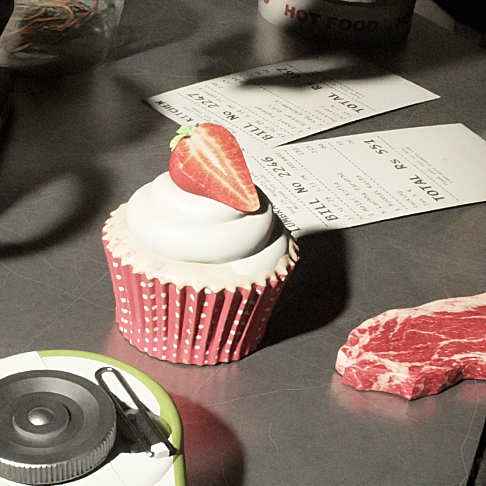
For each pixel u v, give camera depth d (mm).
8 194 537
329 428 429
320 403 440
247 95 650
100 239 515
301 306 492
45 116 605
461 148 630
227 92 651
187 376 444
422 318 477
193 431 419
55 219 524
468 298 494
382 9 729
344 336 478
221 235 427
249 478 402
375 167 596
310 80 677
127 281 437
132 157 580
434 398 451
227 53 701
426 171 601
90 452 344
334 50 725
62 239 511
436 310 484
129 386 381
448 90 697
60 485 344
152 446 356
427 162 609
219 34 723
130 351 452
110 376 384
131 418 372
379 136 626
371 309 496
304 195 566
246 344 455
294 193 566
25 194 538
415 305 503
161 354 448
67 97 626
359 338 461
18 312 464
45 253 500
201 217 428
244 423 426
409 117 658
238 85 659
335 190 573
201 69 677
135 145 590
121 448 362
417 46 749
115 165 571
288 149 600
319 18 729
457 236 556
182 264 428
